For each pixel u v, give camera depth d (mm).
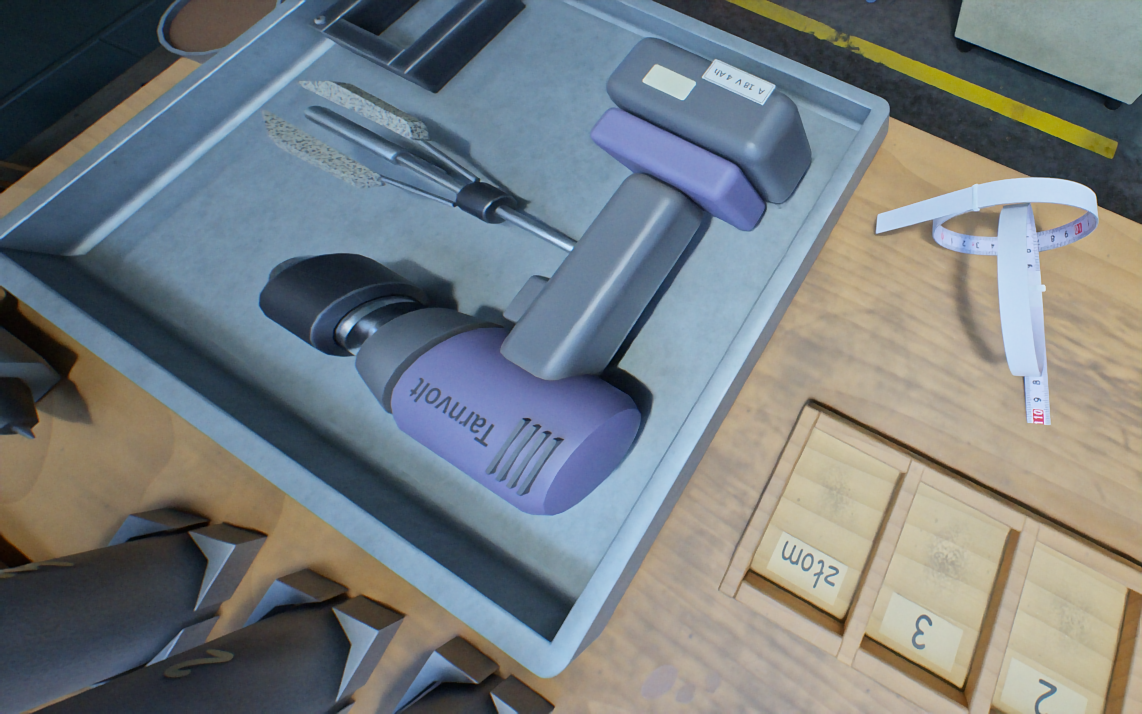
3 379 222
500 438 176
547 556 212
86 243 262
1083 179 1256
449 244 266
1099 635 198
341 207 274
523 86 307
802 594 202
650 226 216
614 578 188
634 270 213
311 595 200
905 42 1420
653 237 217
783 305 244
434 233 269
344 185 279
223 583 205
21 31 995
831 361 249
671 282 260
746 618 208
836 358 250
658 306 255
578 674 200
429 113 298
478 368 190
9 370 223
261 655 173
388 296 218
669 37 315
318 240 266
